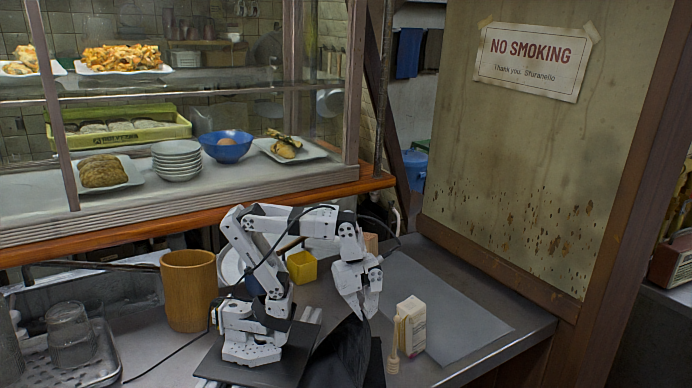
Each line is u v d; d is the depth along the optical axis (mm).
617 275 786
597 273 787
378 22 3219
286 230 590
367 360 661
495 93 920
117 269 960
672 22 629
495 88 917
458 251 1066
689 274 1214
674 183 782
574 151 799
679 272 1184
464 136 1011
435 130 1085
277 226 605
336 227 614
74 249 727
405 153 3546
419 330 740
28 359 713
